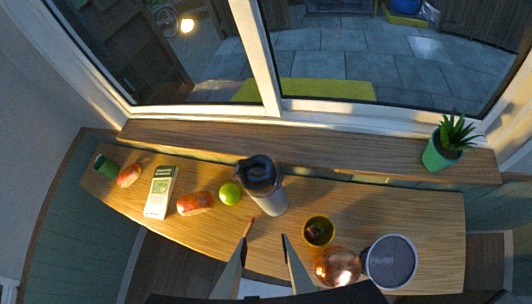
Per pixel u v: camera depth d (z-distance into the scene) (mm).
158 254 1373
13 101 526
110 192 790
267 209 477
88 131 966
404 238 299
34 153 670
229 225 583
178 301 62
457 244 345
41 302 544
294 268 111
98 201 1084
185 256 1322
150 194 692
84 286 879
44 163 730
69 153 881
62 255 779
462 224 365
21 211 575
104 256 1087
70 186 890
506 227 578
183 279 1226
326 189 564
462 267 305
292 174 638
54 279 683
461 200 400
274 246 517
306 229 508
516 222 482
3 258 410
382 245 315
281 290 1046
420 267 362
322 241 487
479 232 756
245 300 62
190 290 1171
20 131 584
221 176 683
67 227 846
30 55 403
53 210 768
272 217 564
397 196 486
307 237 505
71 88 545
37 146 686
